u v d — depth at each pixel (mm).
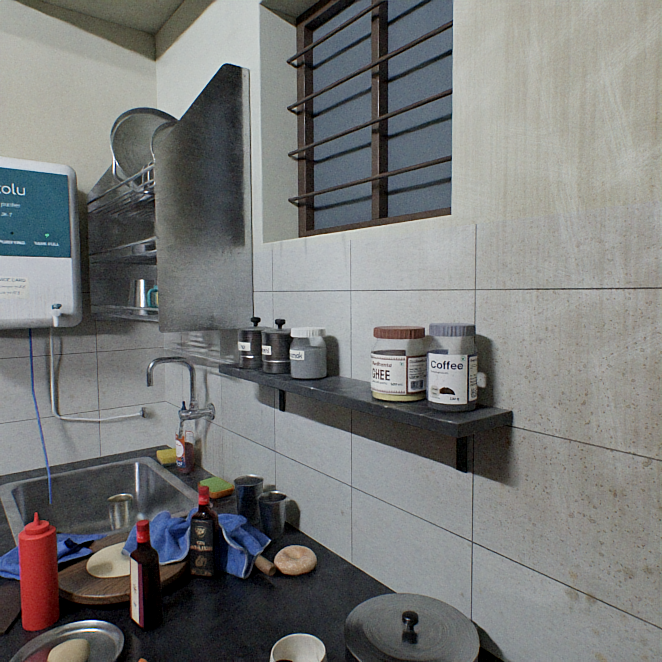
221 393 1531
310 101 1331
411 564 937
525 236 728
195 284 1252
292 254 1197
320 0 1248
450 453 853
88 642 804
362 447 1030
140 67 1798
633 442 627
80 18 1677
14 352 1611
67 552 1026
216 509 1339
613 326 639
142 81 1804
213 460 1598
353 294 1031
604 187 640
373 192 1132
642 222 608
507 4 733
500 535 783
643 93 601
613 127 628
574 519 690
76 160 1690
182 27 1633
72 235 1500
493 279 772
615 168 629
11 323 1421
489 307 780
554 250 695
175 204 1212
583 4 650
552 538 716
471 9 781
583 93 655
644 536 622
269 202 1313
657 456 607
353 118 1215
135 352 1835
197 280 1254
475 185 790
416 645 717
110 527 1650
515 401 752
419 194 1064
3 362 1595
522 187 728
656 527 611
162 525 1088
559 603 713
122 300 1774
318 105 1320
